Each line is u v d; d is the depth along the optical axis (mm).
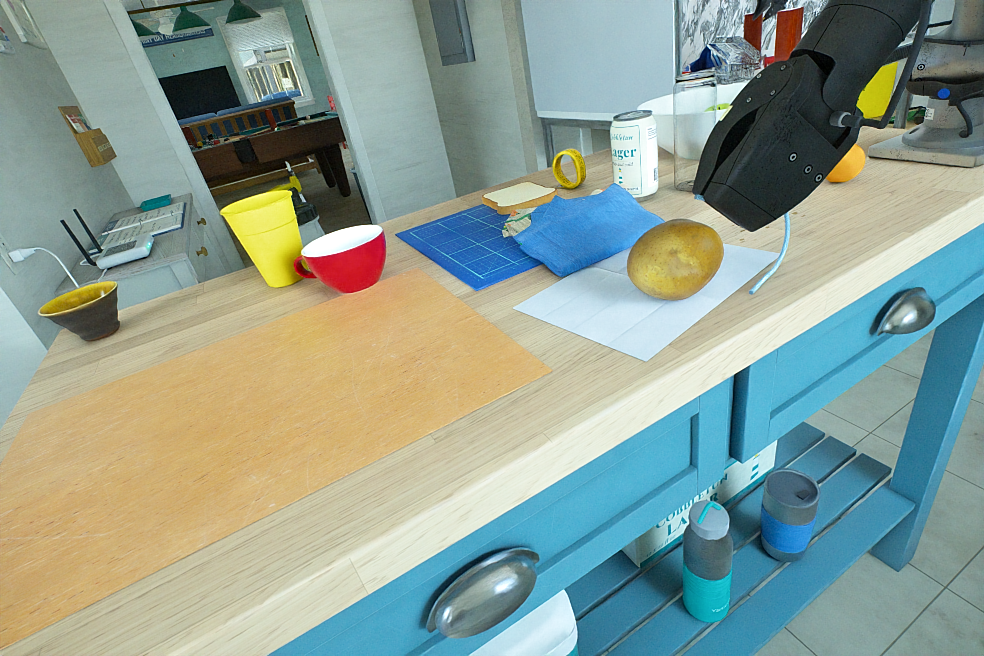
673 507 503
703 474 509
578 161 840
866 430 1435
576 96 1941
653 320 459
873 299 557
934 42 638
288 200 677
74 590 311
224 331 615
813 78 385
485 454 351
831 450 1137
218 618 277
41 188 1560
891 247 497
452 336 500
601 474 437
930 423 906
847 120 386
